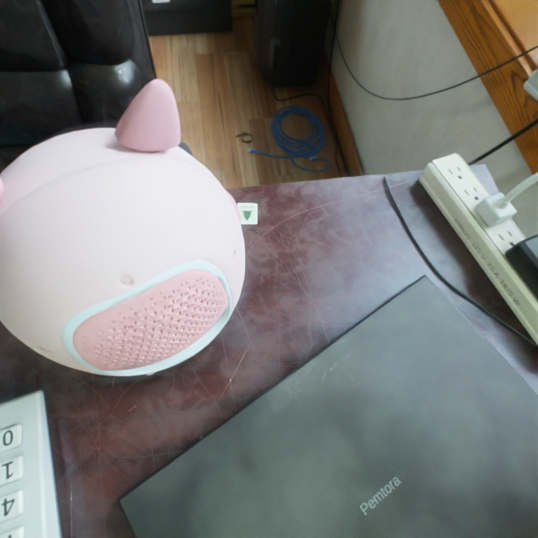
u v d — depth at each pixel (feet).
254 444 1.096
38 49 1.792
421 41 2.862
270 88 5.310
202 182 0.833
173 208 0.741
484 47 2.137
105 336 0.761
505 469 1.090
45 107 1.970
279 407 1.142
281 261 1.429
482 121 2.311
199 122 4.994
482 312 1.369
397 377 1.191
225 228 0.871
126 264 0.696
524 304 1.292
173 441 1.157
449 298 1.388
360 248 1.464
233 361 1.265
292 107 5.169
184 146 2.408
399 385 1.181
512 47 1.954
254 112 5.105
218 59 5.528
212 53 5.578
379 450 1.101
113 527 1.060
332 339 1.308
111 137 0.761
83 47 1.791
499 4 2.078
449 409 1.155
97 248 0.673
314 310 1.350
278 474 1.066
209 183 0.861
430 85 2.814
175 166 0.785
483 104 2.284
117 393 1.210
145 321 0.772
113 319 0.736
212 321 0.958
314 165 4.755
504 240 1.357
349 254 1.451
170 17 5.508
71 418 1.175
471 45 2.240
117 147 0.739
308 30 4.528
